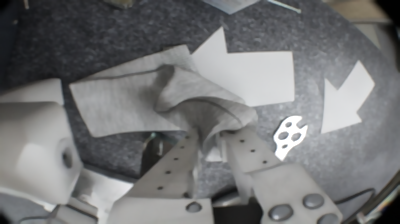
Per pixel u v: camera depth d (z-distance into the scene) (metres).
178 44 0.175
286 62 0.193
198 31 0.172
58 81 0.165
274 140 0.232
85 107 0.177
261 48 0.185
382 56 0.205
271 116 0.218
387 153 0.316
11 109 0.055
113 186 0.214
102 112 0.184
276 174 0.055
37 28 0.144
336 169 0.286
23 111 0.053
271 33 0.180
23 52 0.152
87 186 0.211
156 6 0.157
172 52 0.172
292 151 0.245
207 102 0.099
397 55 0.603
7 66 0.153
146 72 0.178
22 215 0.259
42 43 0.153
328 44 0.190
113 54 0.171
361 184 0.347
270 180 0.053
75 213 0.156
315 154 0.256
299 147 0.244
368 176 0.338
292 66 0.196
